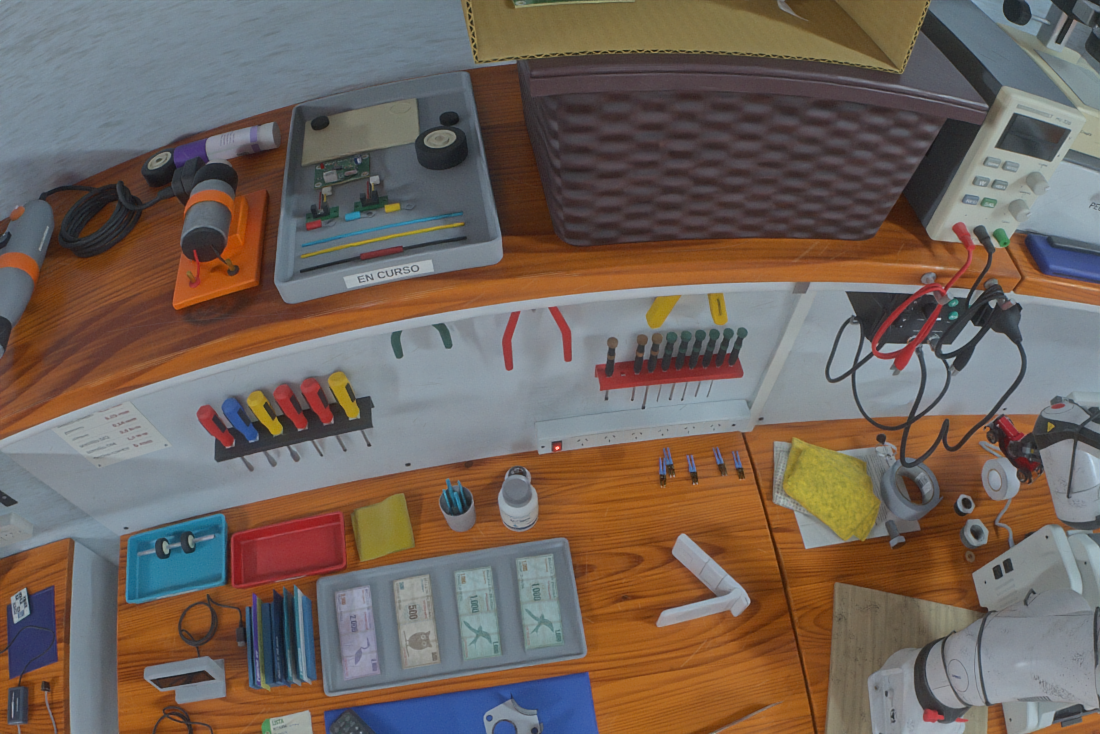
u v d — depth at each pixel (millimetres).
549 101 308
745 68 272
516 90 482
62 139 437
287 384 911
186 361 439
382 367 920
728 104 306
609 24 277
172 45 387
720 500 1200
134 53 380
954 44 298
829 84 277
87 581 1264
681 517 1195
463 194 446
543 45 272
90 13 319
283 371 880
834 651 1125
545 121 330
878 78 272
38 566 1197
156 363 431
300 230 445
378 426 1068
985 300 441
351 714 1122
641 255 432
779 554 1178
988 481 1177
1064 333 925
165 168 457
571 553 1186
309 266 435
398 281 433
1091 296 441
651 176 366
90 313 445
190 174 428
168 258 452
